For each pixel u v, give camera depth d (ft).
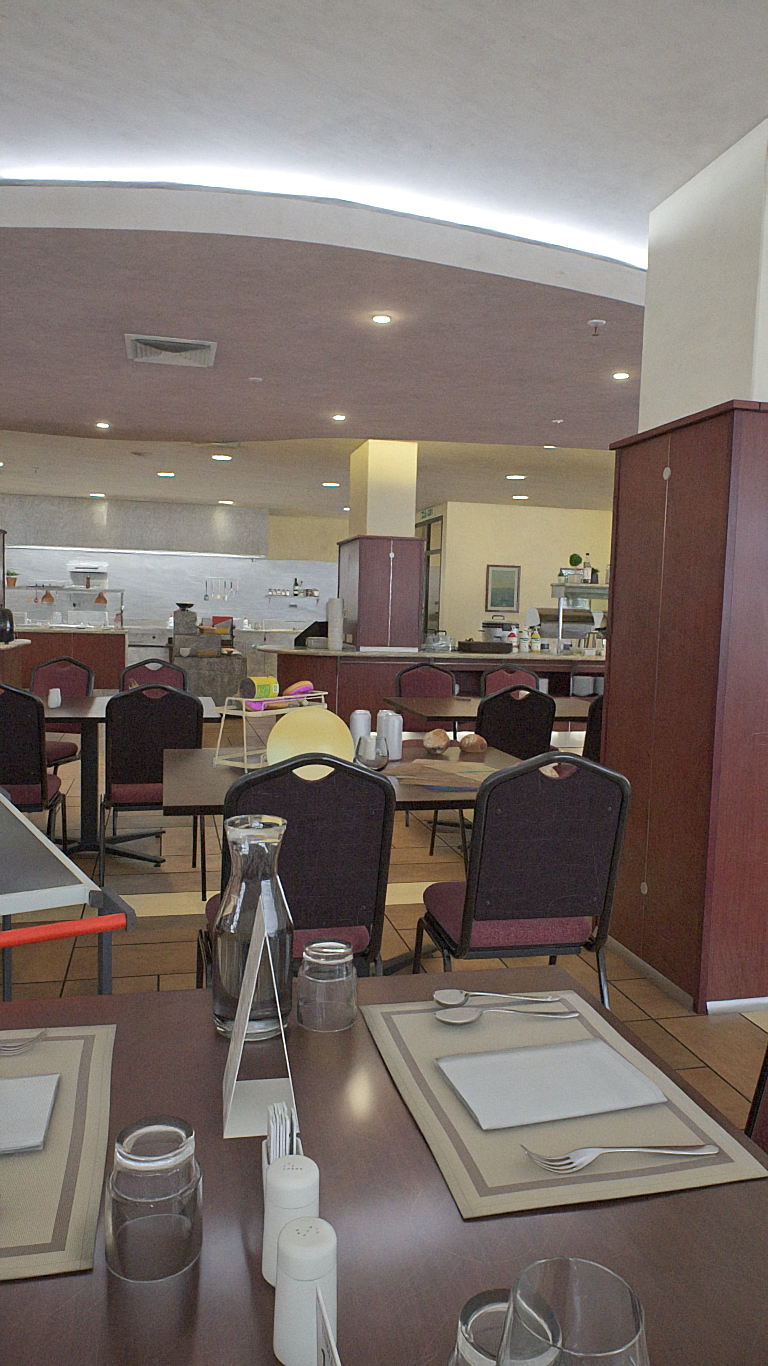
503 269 11.698
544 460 29.421
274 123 9.426
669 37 7.843
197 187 10.921
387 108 9.082
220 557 48.856
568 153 9.860
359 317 13.537
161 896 13.014
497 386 17.396
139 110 9.253
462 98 8.866
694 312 10.234
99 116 9.390
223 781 8.815
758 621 9.399
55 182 10.900
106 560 47.521
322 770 8.239
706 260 10.015
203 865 12.987
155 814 18.075
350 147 9.869
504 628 30.055
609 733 11.640
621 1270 2.369
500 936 7.713
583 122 9.232
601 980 7.901
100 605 47.655
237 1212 2.551
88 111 9.301
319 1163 2.788
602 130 9.373
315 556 50.055
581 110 9.015
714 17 7.566
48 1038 3.503
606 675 11.676
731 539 9.212
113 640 39.234
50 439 28.256
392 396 18.458
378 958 7.606
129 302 13.168
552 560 42.460
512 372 16.359
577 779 7.196
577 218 11.463
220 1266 2.341
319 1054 3.470
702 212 10.097
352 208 10.911
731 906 9.635
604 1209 2.611
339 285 12.225
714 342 9.855
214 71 8.540
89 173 10.645
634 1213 2.597
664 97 8.748
